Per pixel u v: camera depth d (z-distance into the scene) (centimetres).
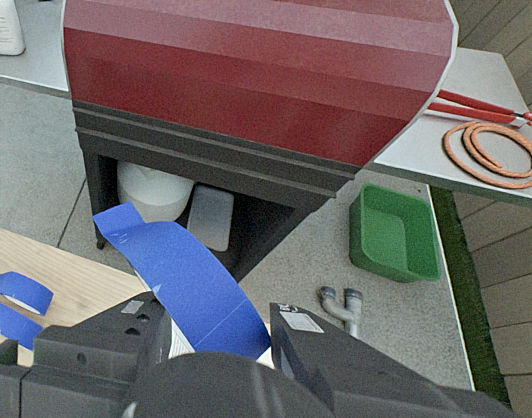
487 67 71.7
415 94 47.0
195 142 69.7
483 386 109.3
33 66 80.5
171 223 17.3
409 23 46.5
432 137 62.5
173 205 115.2
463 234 138.5
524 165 58.2
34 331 44.2
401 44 46.0
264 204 113.5
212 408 5.3
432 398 7.1
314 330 12.1
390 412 7.0
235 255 129.2
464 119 64.4
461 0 169.8
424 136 62.7
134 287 52.0
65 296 51.8
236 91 56.0
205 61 54.6
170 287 14.3
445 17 46.4
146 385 6.9
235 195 143.6
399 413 6.9
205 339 13.4
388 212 146.1
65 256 55.4
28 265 54.9
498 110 62.9
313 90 51.4
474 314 121.9
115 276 53.1
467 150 60.5
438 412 6.7
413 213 139.4
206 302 13.8
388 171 61.1
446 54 44.7
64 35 60.7
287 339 11.7
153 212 117.7
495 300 117.6
